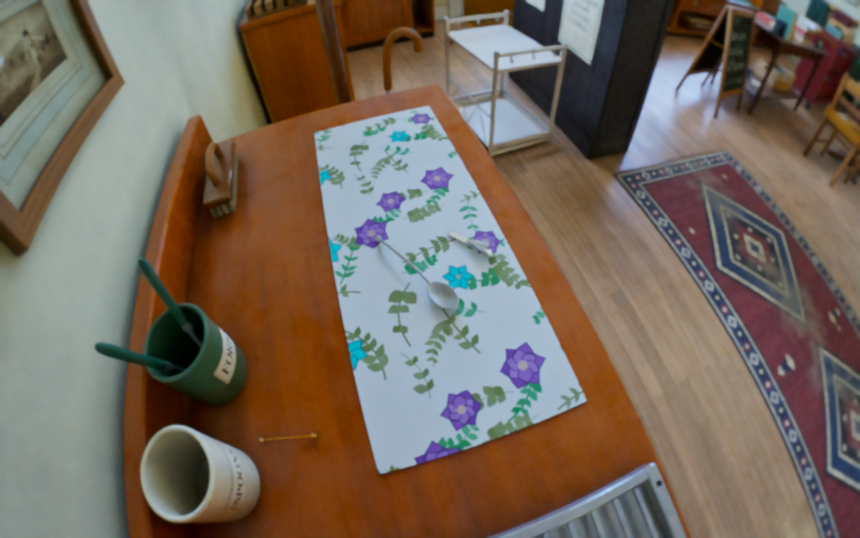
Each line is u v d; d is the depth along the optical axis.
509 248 0.430
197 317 0.317
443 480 0.287
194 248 0.458
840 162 1.943
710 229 1.536
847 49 1.972
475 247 0.429
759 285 1.325
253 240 0.459
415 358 0.356
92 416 0.225
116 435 0.248
